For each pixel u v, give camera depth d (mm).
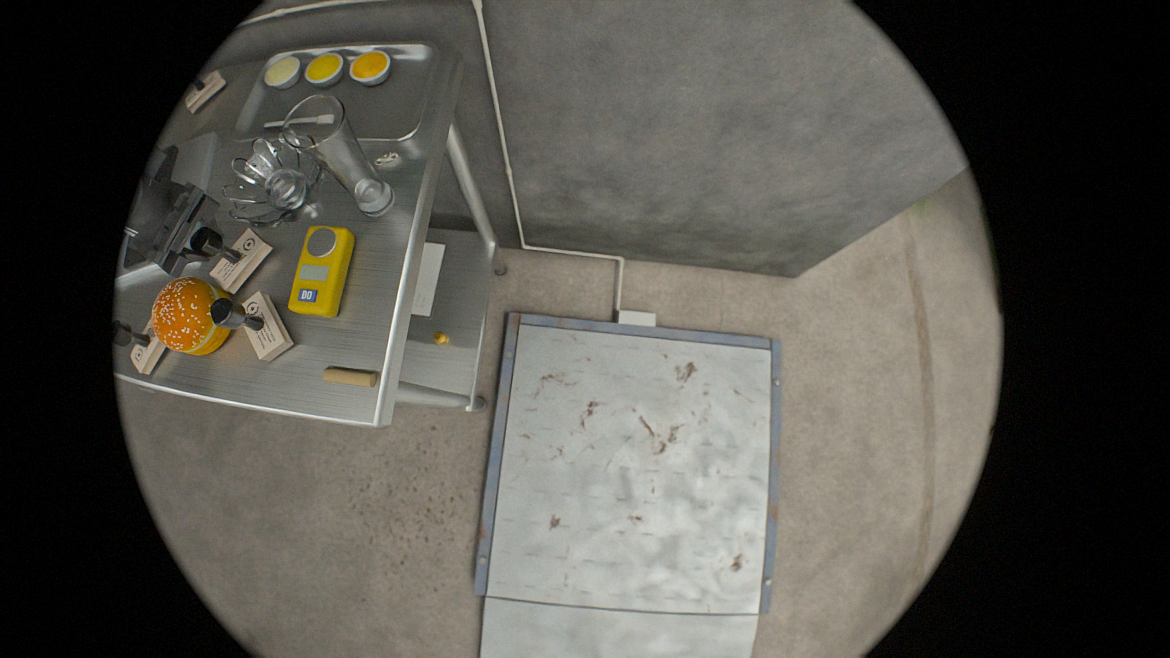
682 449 1124
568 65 588
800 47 490
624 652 1015
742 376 1169
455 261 1068
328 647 1045
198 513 1123
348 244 445
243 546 1106
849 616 1063
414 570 1105
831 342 1255
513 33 537
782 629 1062
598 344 1189
